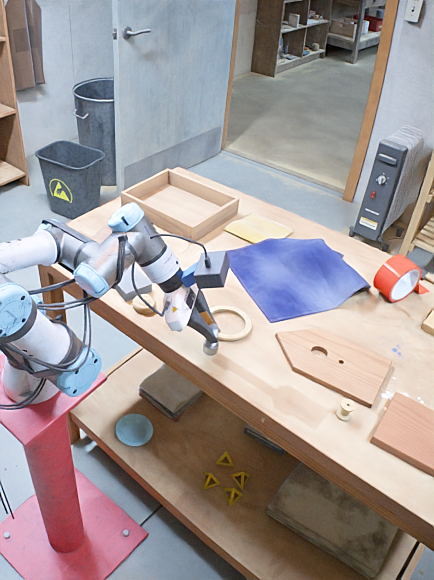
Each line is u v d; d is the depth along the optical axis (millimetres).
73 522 1373
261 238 1241
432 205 2687
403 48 2399
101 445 1599
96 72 3742
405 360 940
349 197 3047
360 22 5171
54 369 761
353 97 4577
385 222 2560
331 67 5346
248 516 1345
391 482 742
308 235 1277
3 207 3097
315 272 1111
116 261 797
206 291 1113
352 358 932
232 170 3423
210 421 1590
